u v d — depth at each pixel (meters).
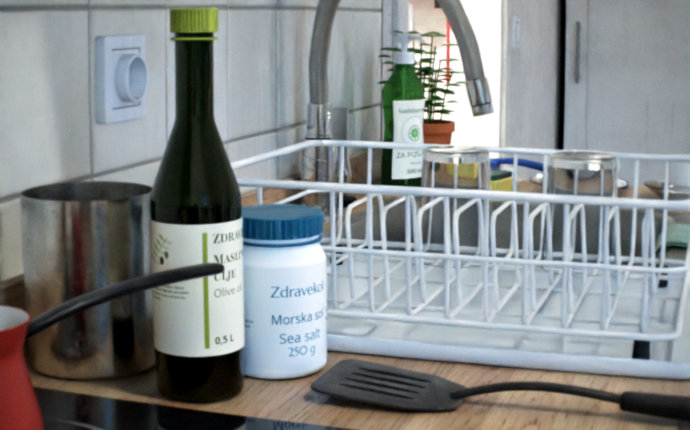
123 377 0.832
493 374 0.847
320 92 1.456
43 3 0.947
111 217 0.808
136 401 0.780
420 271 0.943
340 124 1.526
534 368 0.858
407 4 1.979
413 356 0.884
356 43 1.762
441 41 3.231
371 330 0.956
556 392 0.759
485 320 0.886
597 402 0.782
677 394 0.795
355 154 1.757
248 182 0.916
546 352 0.853
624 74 3.730
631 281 1.132
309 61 1.456
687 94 3.677
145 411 0.743
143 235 0.832
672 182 1.656
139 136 1.128
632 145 3.759
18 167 0.929
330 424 0.742
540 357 0.853
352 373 0.819
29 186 0.947
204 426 0.718
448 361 0.880
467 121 2.920
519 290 1.096
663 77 3.692
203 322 0.767
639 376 0.834
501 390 0.771
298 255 0.822
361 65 1.792
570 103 3.792
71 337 0.815
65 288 0.809
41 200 0.804
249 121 1.388
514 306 1.036
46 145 0.968
